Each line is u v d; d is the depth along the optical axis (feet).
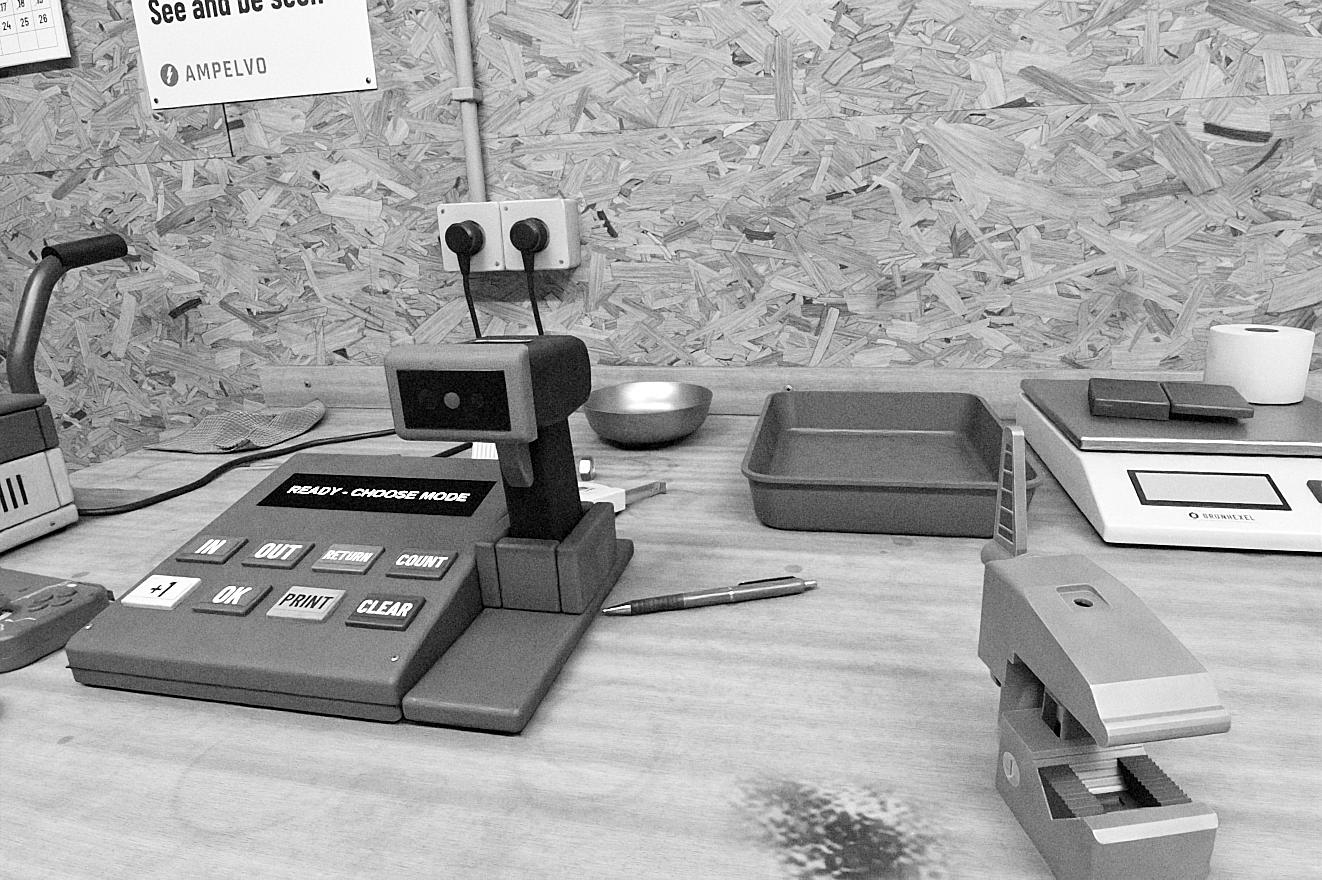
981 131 2.631
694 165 2.858
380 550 1.460
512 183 3.017
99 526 2.084
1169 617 1.440
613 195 2.951
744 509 2.053
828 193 2.791
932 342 2.865
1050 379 2.582
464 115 2.901
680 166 2.869
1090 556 1.704
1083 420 2.075
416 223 3.146
